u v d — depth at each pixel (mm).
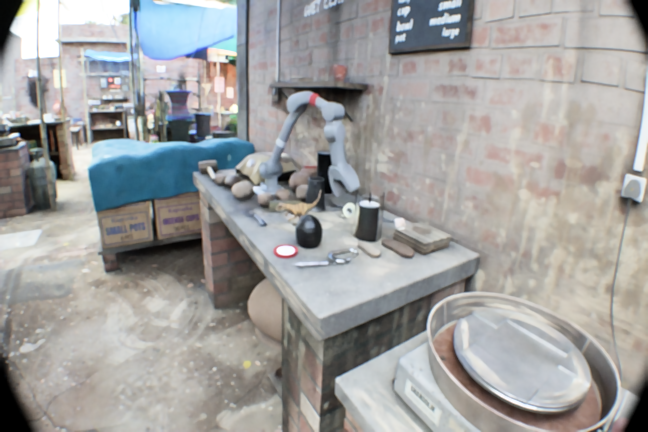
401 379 702
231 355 1684
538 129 910
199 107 5490
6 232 2764
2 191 3014
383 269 966
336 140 1267
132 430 1210
